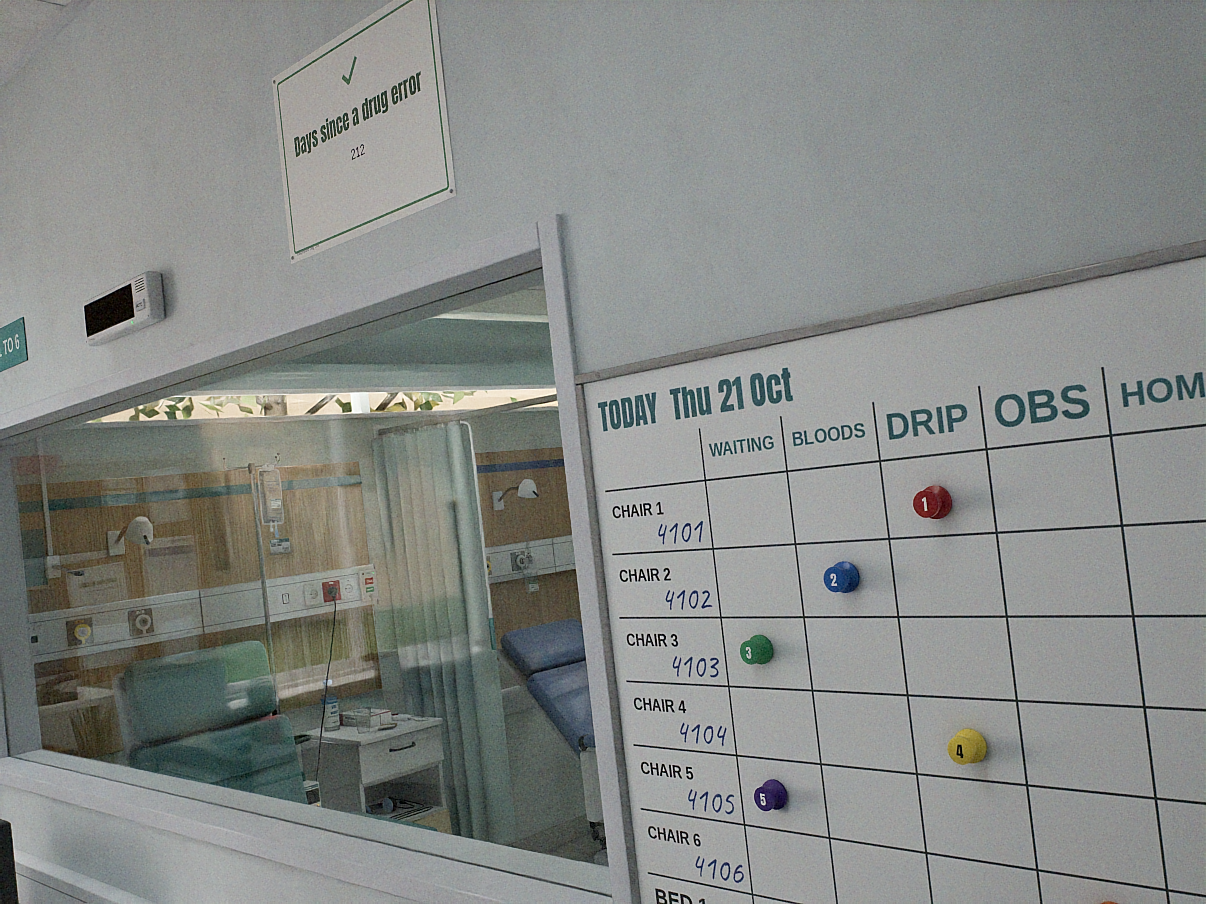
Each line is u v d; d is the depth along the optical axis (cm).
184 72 203.5
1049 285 97.1
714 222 123.6
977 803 104.8
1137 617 94.0
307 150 177.4
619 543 134.2
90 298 236.8
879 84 109.0
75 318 242.7
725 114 121.7
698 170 124.7
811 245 115.3
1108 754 96.3
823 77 113.2
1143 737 94.2
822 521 114.6
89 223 235.1
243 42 189.0
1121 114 93.9
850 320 110.6
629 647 134.1
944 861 107.4
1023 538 100.3
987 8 101.2
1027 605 100.4
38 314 256.8
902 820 110.2
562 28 137.8
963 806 105.7
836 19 111.8
